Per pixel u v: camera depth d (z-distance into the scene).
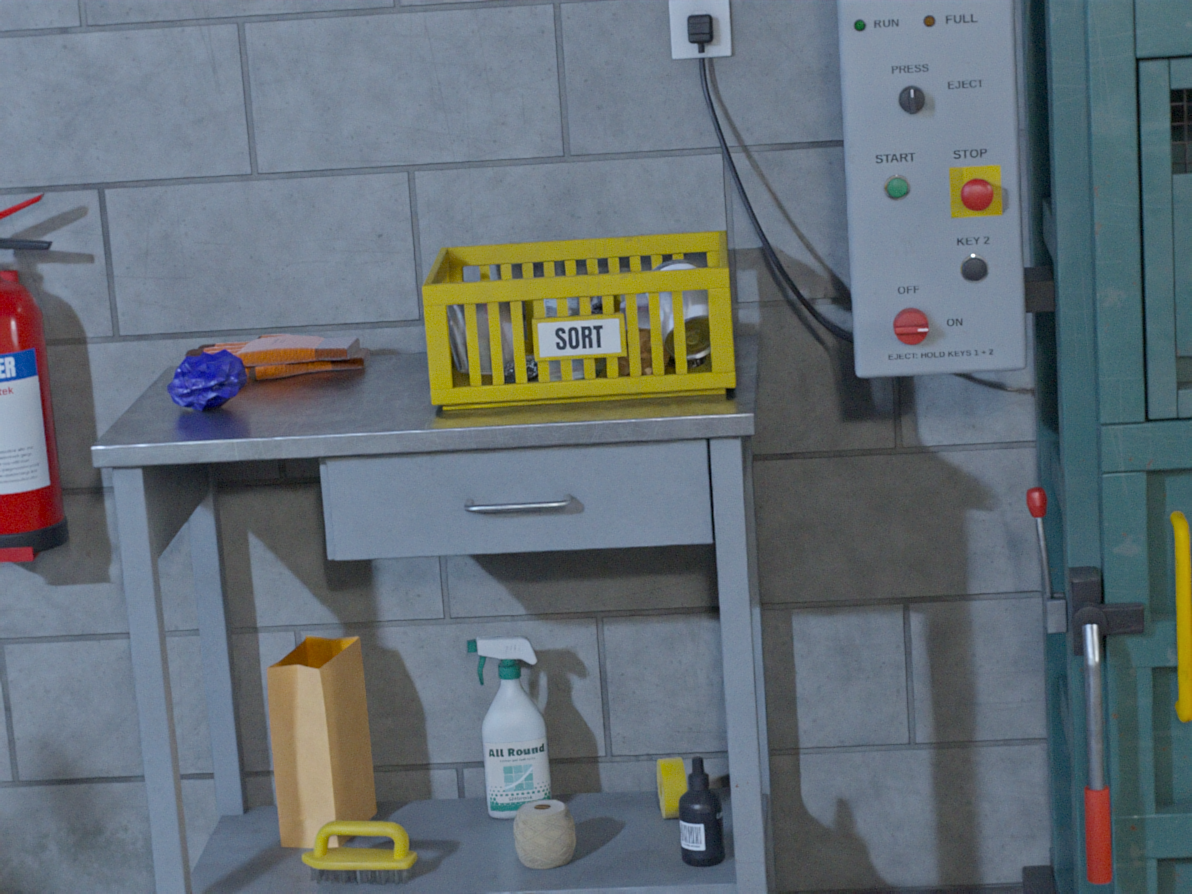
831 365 4.437
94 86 4.414
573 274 4.297
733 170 4.304
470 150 4.399
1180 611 3.723
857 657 4.536
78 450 4.543
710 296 4.005
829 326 4.173
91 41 4.399
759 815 4.075
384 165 4.413
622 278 4.003
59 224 4.465
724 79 4.351
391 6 4.359
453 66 4.373
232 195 4.438
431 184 4.415
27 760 4.662
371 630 4.577
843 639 4.531
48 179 4.451
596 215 4.409
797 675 4.549
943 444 4.453
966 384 4.430
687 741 4.584
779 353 4.438
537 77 4.369
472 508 3.971
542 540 4.018
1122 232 3.678
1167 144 3.650
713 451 3.964
